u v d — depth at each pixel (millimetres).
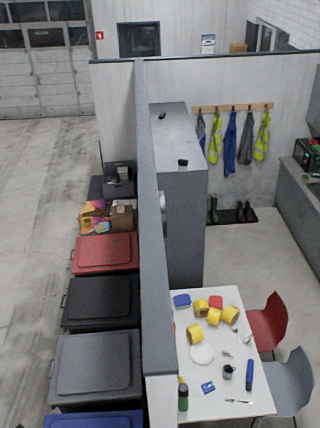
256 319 3498
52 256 4985
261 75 4569
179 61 4399
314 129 5060
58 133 8415
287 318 3103
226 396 2629
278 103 4801
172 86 4569
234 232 5296
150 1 7954
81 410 2584
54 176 6786
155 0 7950
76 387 2514
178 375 2755
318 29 5071
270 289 4394
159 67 4423
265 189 5593
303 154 4825
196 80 4547
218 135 4838
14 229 5503
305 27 5456
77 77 8725
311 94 4703
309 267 4676
